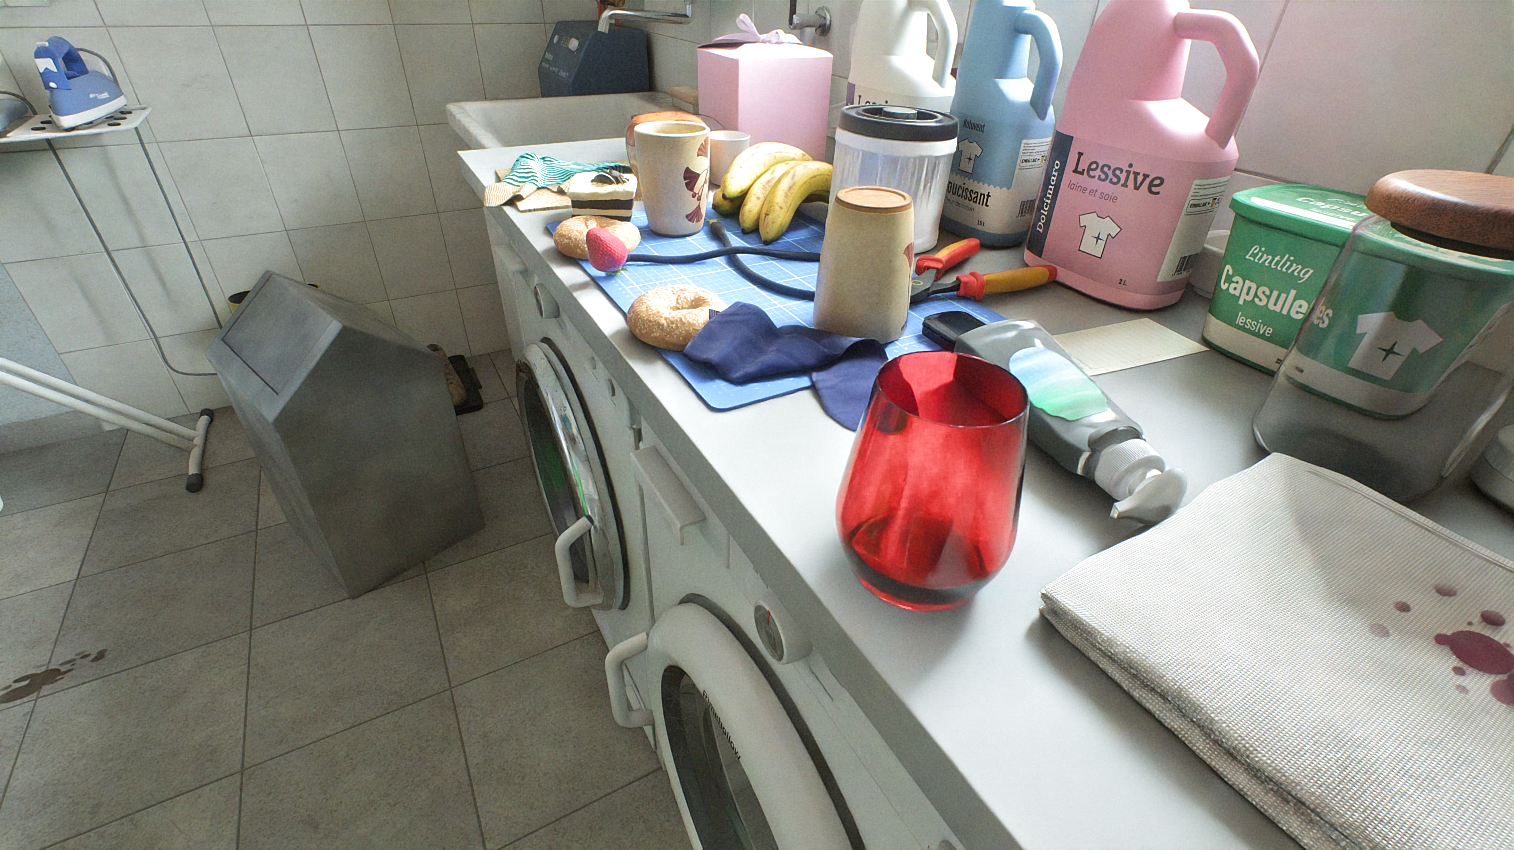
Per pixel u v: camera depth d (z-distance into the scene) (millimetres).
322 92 1808
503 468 1858
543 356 1001
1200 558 338
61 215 1678
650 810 1122
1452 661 285
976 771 268
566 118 1714
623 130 1794
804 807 496
